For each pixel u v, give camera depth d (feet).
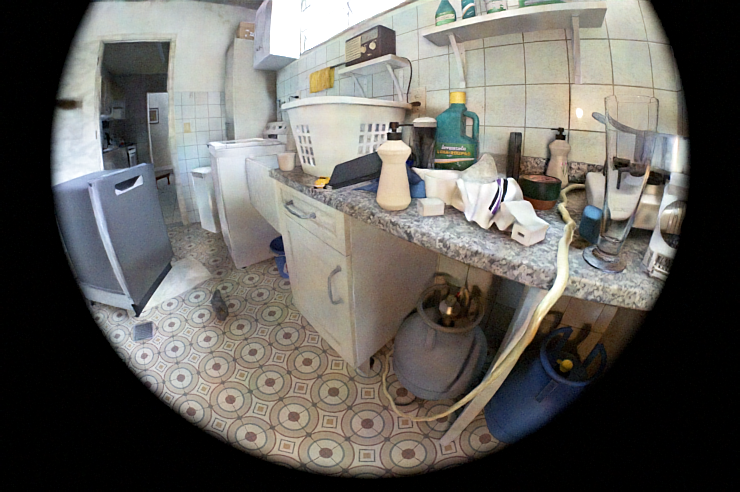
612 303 0.443
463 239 0.989
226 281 4.102
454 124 2.313
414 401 1.864
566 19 1.460
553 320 1.907
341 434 1.398
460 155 2.317
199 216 6.963
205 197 6.120
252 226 4.732
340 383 2.172
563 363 1.070
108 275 2.058
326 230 1.998
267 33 5.190
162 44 8.340
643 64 1.091
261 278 4.397
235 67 5.925
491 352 2.451
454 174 1.519
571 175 1.799
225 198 4.250
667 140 0.601
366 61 3.147
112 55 7.068
